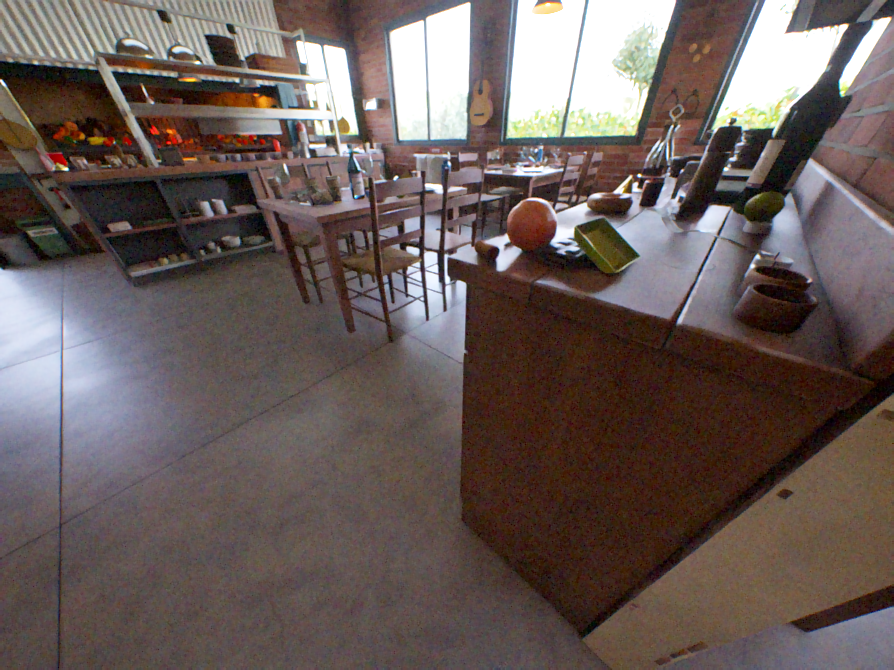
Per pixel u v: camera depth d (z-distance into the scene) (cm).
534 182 291.0
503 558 87.2
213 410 139.3
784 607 33.9
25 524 98.7
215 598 81.7
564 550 62.6
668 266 41.2
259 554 90.2
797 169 57.9
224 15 369.5
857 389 22.7
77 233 330.1
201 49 366.5
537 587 80.0
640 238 52.4
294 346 181.5
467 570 86.0
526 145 379.0
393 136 522.9
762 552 32.9
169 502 103.8
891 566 25.8
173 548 92.1
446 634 75.0
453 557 88.7
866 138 56.1
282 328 199.3
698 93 262.3
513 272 40.5
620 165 322.6
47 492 107.7
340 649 73.1
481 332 49.9
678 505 38.9
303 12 429.3
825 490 26.6
